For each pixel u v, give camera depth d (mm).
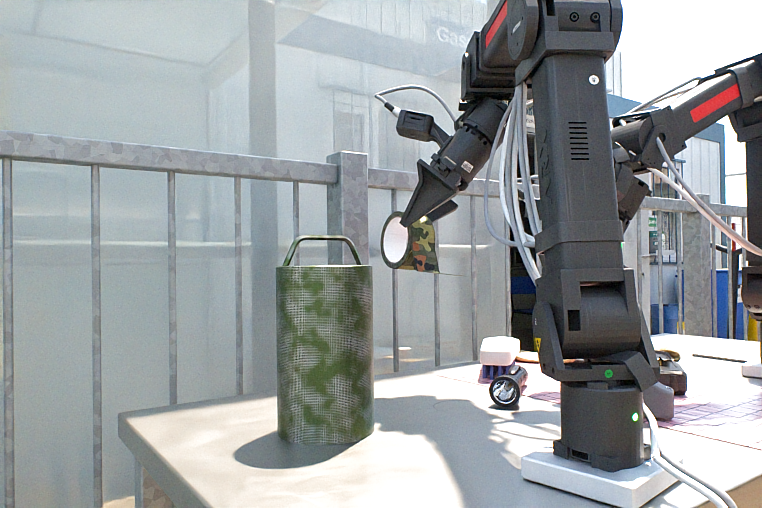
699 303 1539
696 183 6238
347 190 906
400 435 580
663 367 754
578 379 436
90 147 707
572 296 449
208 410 691
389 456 517
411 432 590
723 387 773
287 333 564
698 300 1542
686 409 661
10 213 668
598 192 471
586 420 433
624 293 455
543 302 470
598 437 429
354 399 563
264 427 615
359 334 569
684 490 432
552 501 415
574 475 424
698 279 1541
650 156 717
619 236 464
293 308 559
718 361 981
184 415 669
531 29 493
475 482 453
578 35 486
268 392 785
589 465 435
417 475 469
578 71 488
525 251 546
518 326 8380
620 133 753
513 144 558
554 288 465
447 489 440
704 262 1542
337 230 912
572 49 483
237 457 519
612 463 420
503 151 706
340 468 488
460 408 685
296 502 419
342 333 557
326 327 552
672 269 5935
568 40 484
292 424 559
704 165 6342
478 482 453
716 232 6476
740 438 553
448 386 809
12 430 667
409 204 730
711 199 6407
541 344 469
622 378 438
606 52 489
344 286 558
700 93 764
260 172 834
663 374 731
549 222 488
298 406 556
